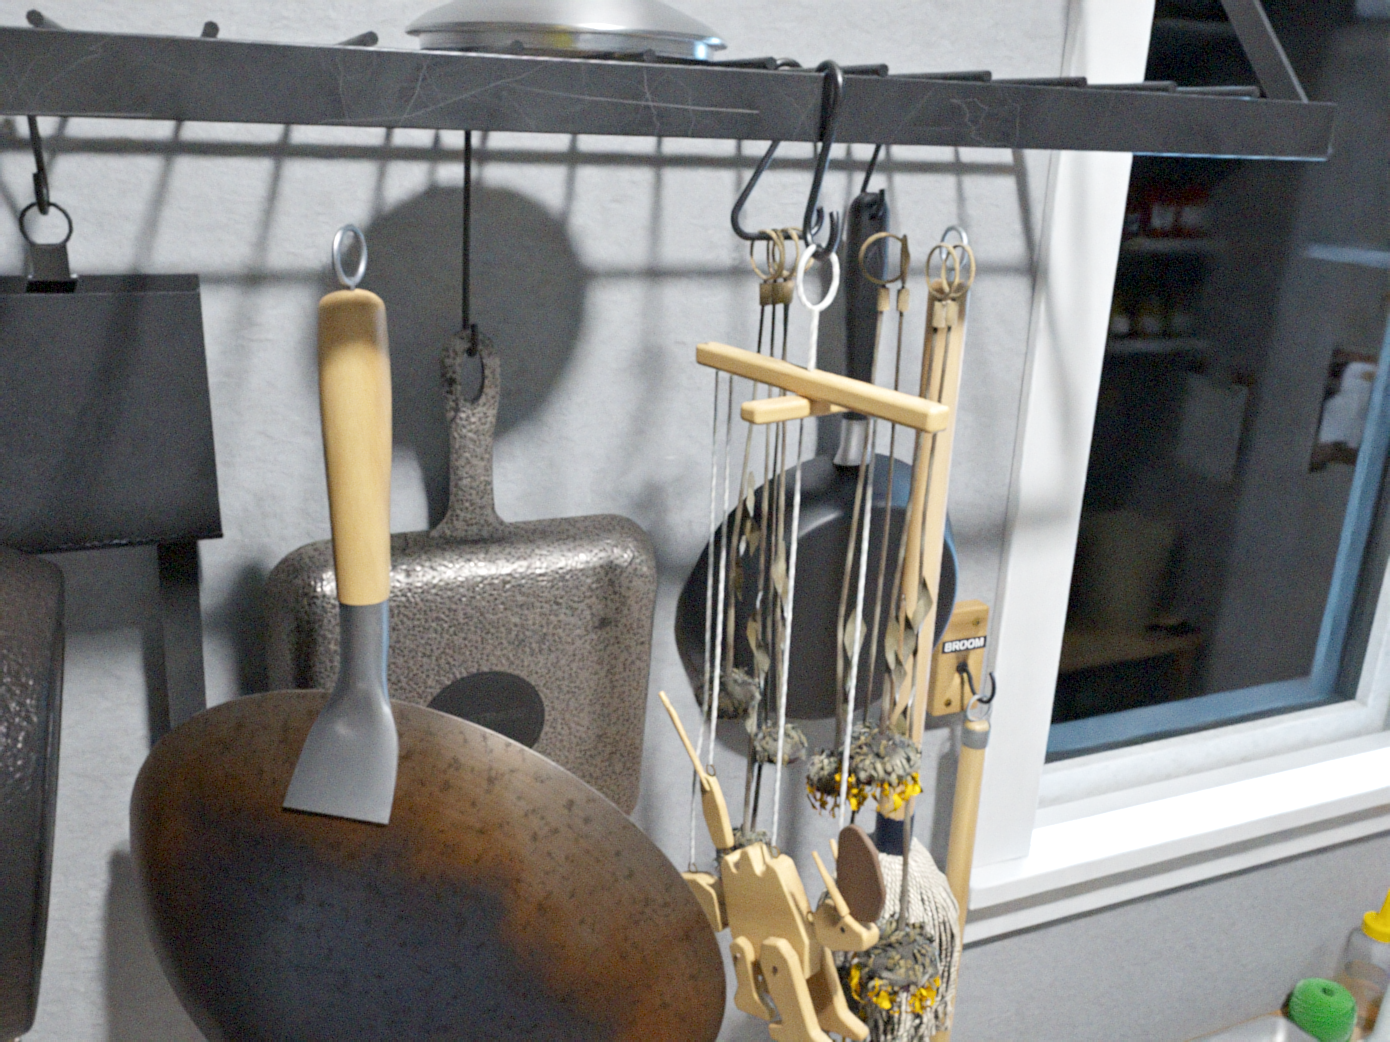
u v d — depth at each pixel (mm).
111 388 664
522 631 797
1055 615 1060
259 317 740
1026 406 981
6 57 414
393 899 619
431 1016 630
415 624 763
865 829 1069
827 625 899
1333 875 1376
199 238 713
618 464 865
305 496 784
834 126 534
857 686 942
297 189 726
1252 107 632
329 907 624
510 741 636
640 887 650
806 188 857
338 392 580
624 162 799
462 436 756
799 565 861
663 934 661
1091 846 1162
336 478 596
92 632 758
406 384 788
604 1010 654
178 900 671
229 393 747
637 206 812
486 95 480
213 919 653
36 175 616
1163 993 1318
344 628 625
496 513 789
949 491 990
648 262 827
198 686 744
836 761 743
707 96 515
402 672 775
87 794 788
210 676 796
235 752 655
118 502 683
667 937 663
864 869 603
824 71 537
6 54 414
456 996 628
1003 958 1196
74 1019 833
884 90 547
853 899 614
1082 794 1256
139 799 715
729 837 690
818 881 1066
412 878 619
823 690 930
